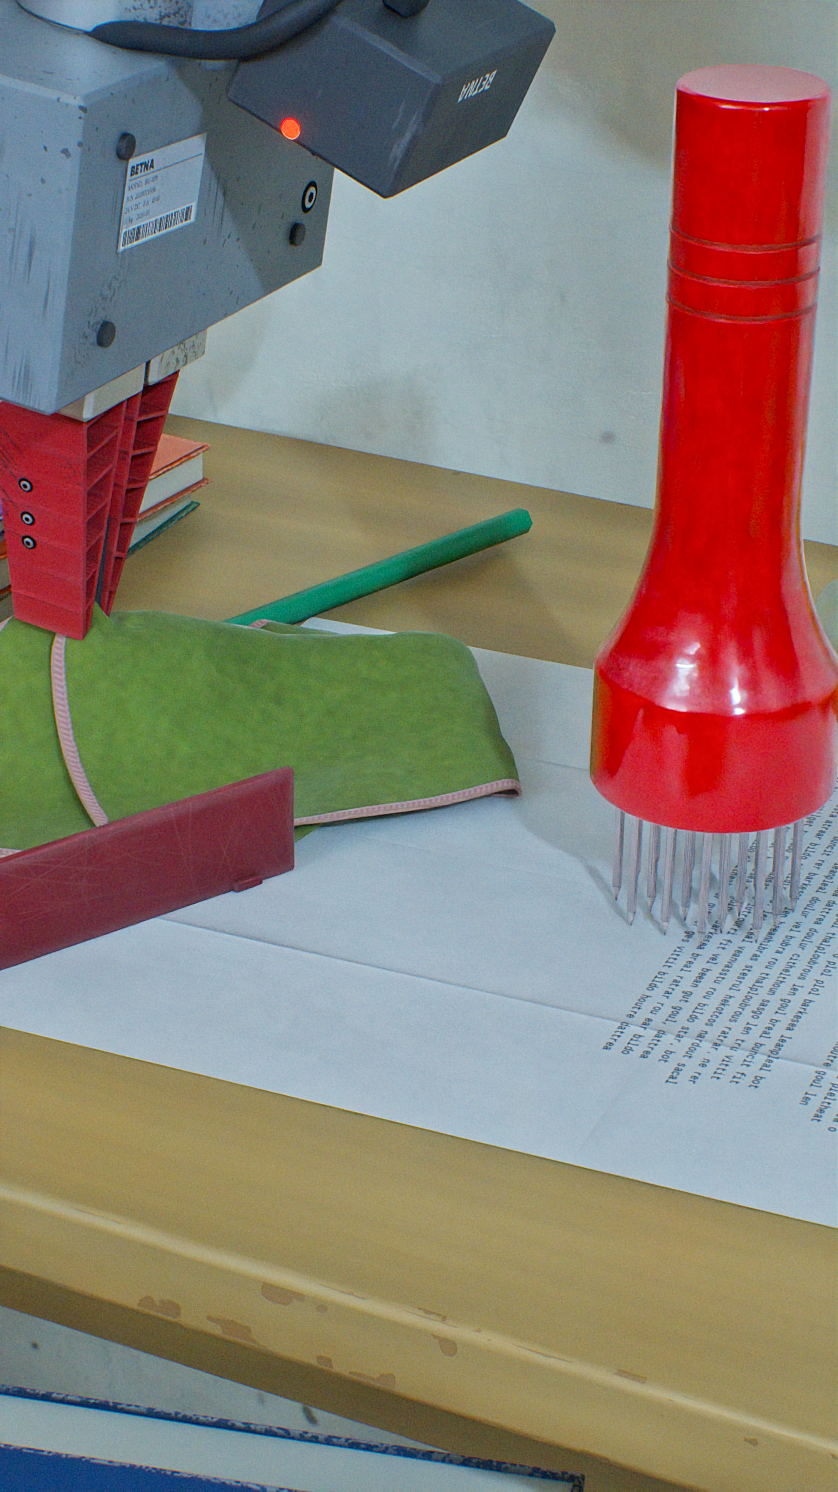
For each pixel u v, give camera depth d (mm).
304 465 1080
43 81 741
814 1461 636
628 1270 682
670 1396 647
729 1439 643
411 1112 733
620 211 1023
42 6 781
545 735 903
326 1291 676
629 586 997
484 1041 760
